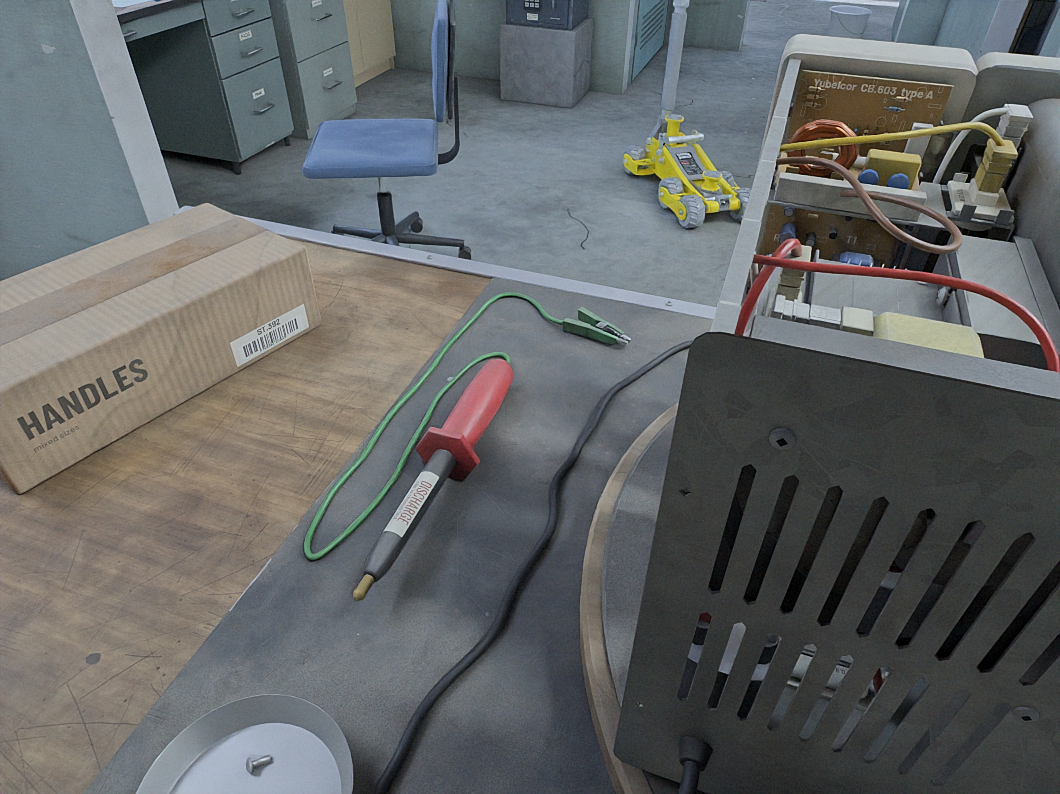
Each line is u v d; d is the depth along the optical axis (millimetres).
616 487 500
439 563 499
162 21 2652
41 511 536
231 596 480
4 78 1879
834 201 350
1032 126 361
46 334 558
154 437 600
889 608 218
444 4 2132
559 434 603
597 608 424
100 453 584
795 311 221
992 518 186
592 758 397
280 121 3392
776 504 228
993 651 220
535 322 734
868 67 392
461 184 3213
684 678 305
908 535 209
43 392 530
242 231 696
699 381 192
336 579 487
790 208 436
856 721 352
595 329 701
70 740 405
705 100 4191
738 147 3609
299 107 3522
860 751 268
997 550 191
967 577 200
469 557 503
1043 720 224
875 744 344
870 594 217
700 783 325
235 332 648
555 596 479
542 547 503
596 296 775
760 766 298
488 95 4214
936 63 384
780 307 222
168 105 3164
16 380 514
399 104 4067
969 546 207
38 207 2144
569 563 500
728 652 299
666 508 225
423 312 754
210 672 434
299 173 3287
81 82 1798
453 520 529
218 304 622
